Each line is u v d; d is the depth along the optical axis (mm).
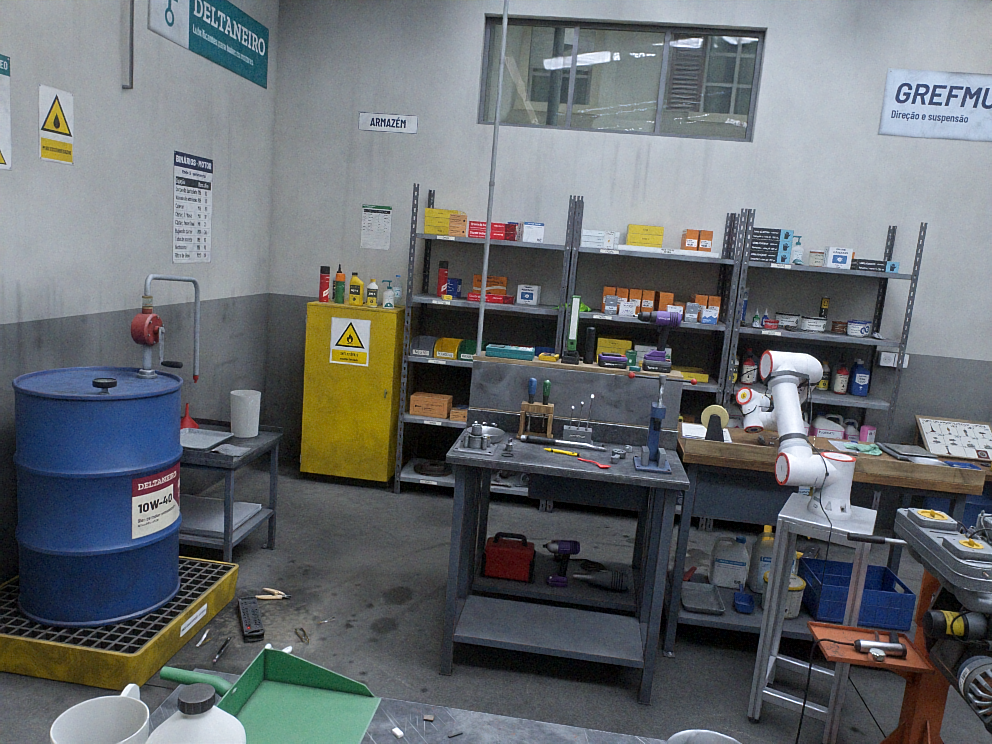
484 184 5022
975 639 1971
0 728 2390
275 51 5033
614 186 4920
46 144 3039
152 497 2827
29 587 2758
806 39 4642
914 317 4811
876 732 2763
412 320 5214
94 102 3302
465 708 2705
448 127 4994
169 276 3160
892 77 4611
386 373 4835
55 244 3152
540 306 4853
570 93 4941
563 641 2891
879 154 4690
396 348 4844
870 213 4749
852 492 4988
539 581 3399
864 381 4695
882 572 3474
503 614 3064
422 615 3352
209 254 4438
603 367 3101
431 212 4782
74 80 3163
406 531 4303
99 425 2648
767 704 2886
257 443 3627
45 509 2674
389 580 3668
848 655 2321
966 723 2866
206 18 4131
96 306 3460
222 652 2899
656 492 3002
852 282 4826
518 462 2684
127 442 2712
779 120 4733
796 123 4723
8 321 2937
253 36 4694
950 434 4665
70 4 3092
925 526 1920
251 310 5078
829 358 4916
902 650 2321
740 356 4985
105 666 2612
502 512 4744
